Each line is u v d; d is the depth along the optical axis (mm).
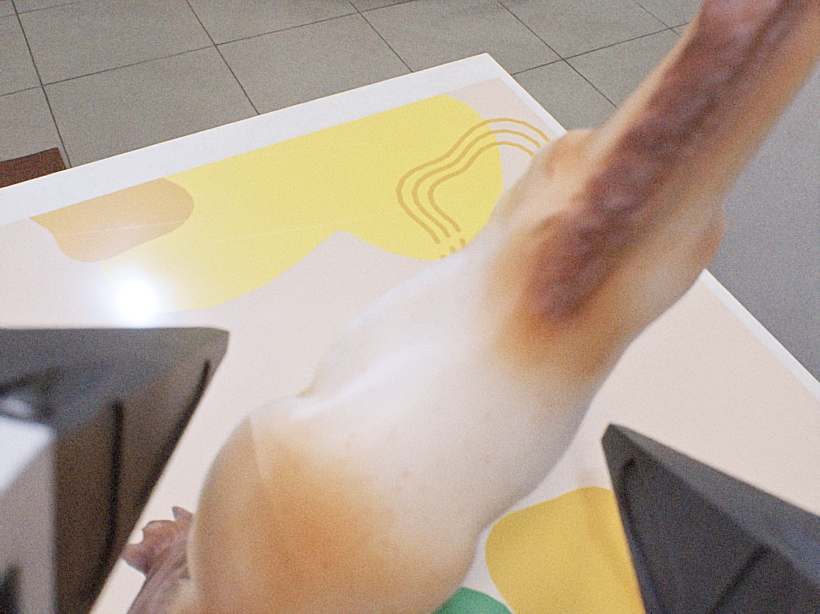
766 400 286
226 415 258
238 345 278
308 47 1679
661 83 84
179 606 113
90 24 1654
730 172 88
